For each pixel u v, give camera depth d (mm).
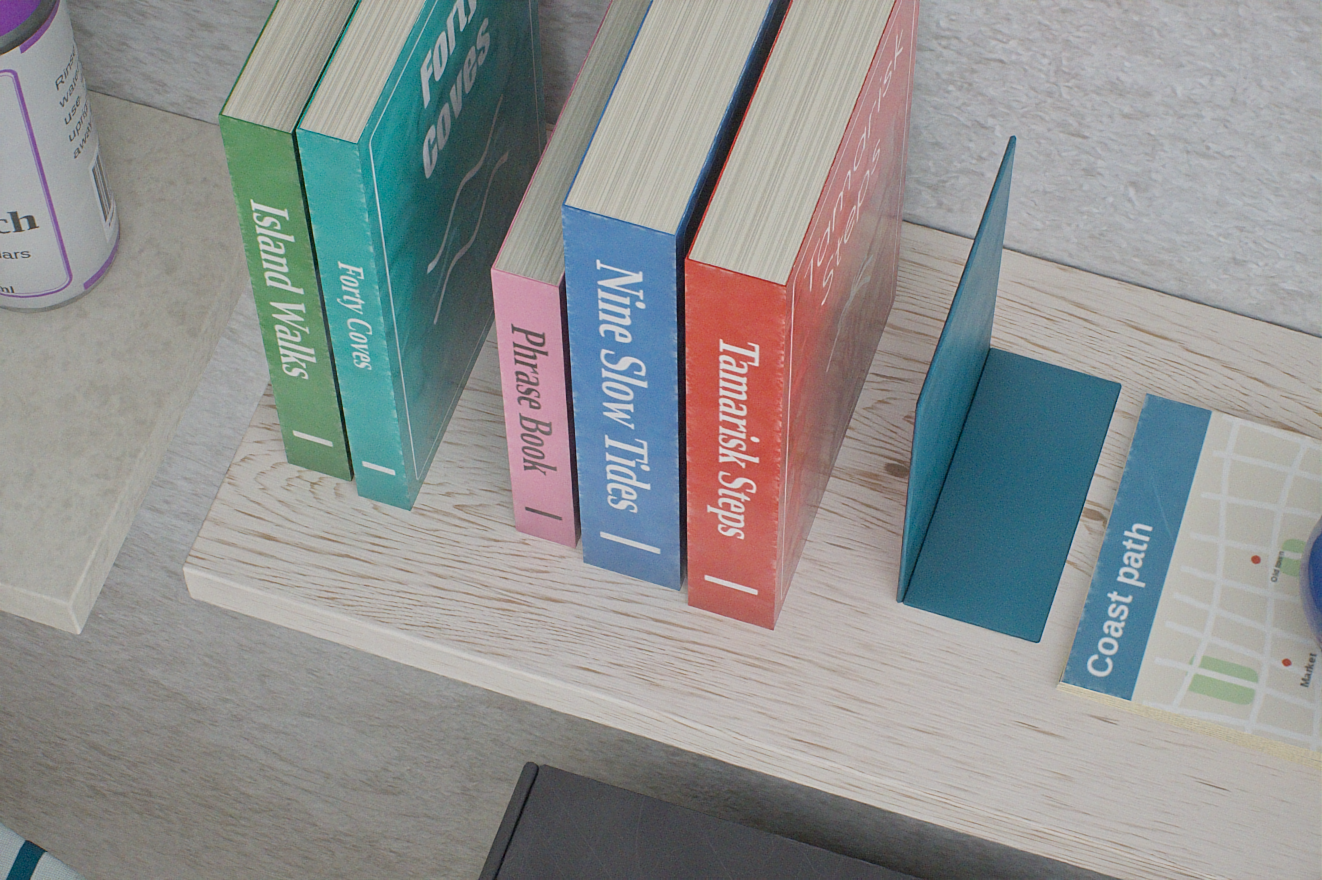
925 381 981
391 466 1077
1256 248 1104
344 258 980
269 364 1056
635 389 987
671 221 916
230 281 1222
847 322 1041
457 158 1032
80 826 1932
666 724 1065
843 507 1098
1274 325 1131
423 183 1003
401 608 1081
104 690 1747
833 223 957
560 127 991
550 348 992
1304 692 1053
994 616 1075
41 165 1139
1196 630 1065
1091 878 1544
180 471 1504
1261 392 1118
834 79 943
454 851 1770
